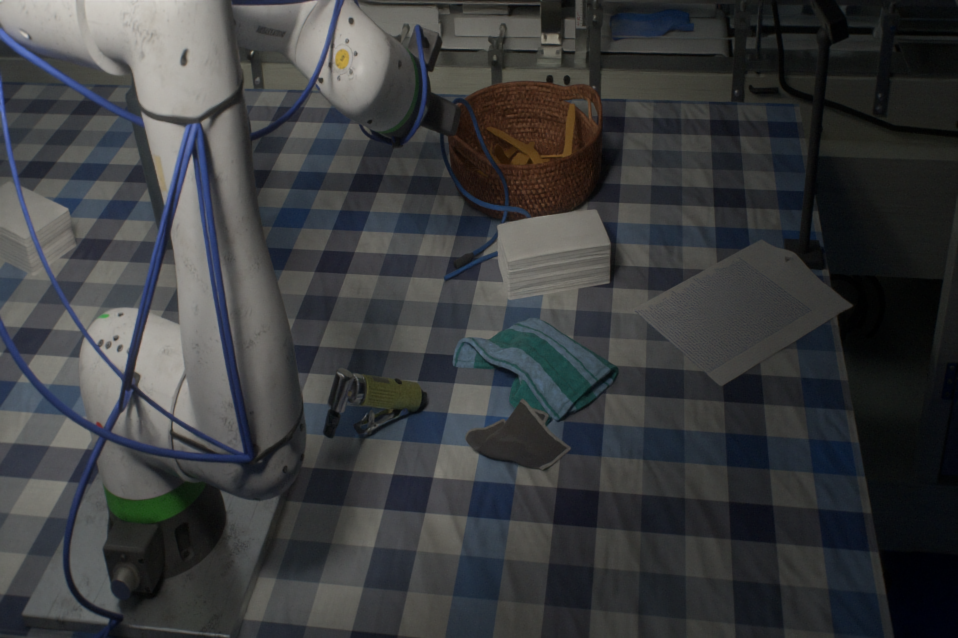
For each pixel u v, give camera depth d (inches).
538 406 63.32
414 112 60.91
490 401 64.59
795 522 56.48
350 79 55.68
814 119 69.26
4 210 78.07
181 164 40.92
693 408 63.27
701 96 97.49
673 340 67.90
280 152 88.10
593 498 58.43
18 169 88.17
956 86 93.68
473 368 66.90
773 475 59.02
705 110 89.79
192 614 53.06
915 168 94.50
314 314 71.78
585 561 55.26
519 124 87.16
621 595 53.57
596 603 53.28
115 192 84.71
